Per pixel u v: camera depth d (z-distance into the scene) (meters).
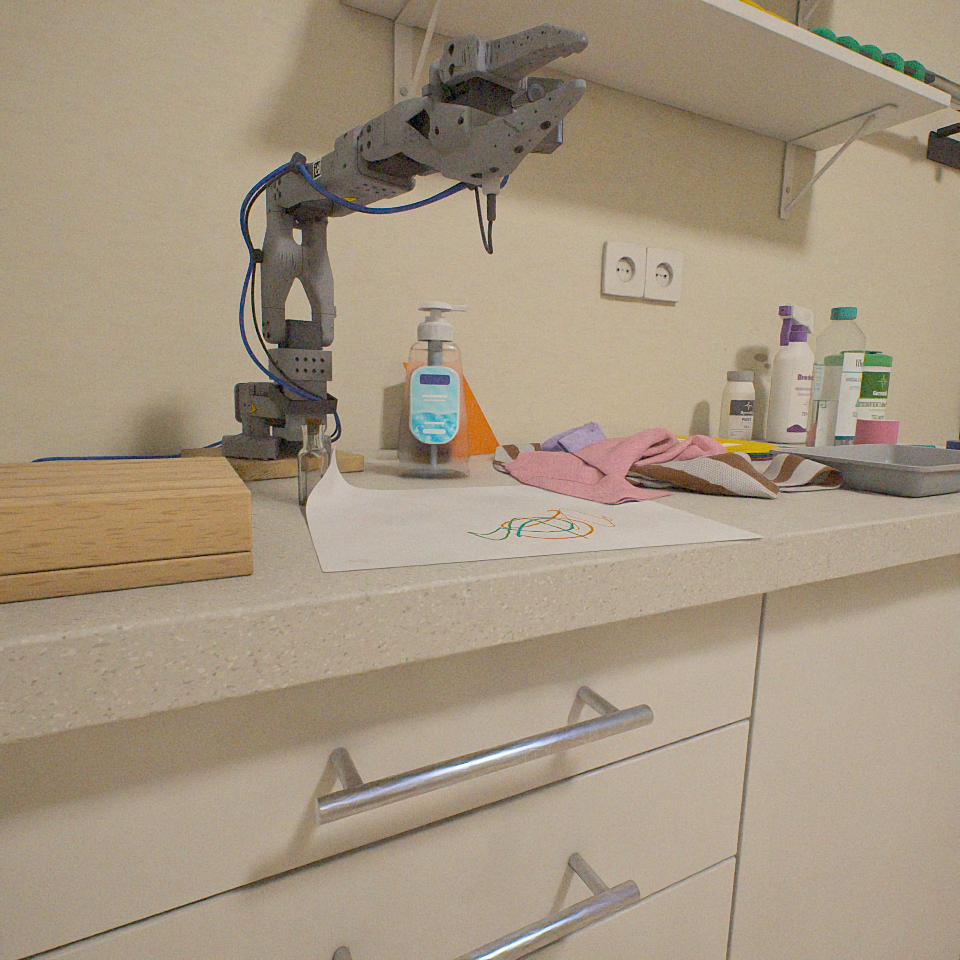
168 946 0.296
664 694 0.431
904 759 0.605
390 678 0.330
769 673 0.484
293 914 0.324
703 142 1.023
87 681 0.228
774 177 1.110
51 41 0.618
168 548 0.272
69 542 0.254
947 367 1.465
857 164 1.209
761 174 1.094
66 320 0.658
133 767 0.277
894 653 0.567
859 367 0.878
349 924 0.341
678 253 1.020
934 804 0.649
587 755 0.406
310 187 0.472
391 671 0.330
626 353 1.013
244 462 0.551
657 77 0.888
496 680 0.363
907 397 1.407
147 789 0.281
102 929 0.281
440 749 0.352
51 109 0.626
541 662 0.376
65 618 0.235
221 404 0.740
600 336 0.984
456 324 0.866
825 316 1.232
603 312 0.980
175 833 0.290
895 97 0.929
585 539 0.374
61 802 0.265
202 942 0.303
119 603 0.252
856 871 0.594
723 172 1.053
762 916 0.530
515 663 0.367
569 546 0.357
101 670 0.229
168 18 0.660
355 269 0.790
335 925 0.337
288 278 0.539
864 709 0.557
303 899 0.325
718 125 1.032
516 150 0.340
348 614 0.271
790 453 0.642
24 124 0.618
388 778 0.296
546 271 0.921
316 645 0.266
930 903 0.680
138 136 0.663
